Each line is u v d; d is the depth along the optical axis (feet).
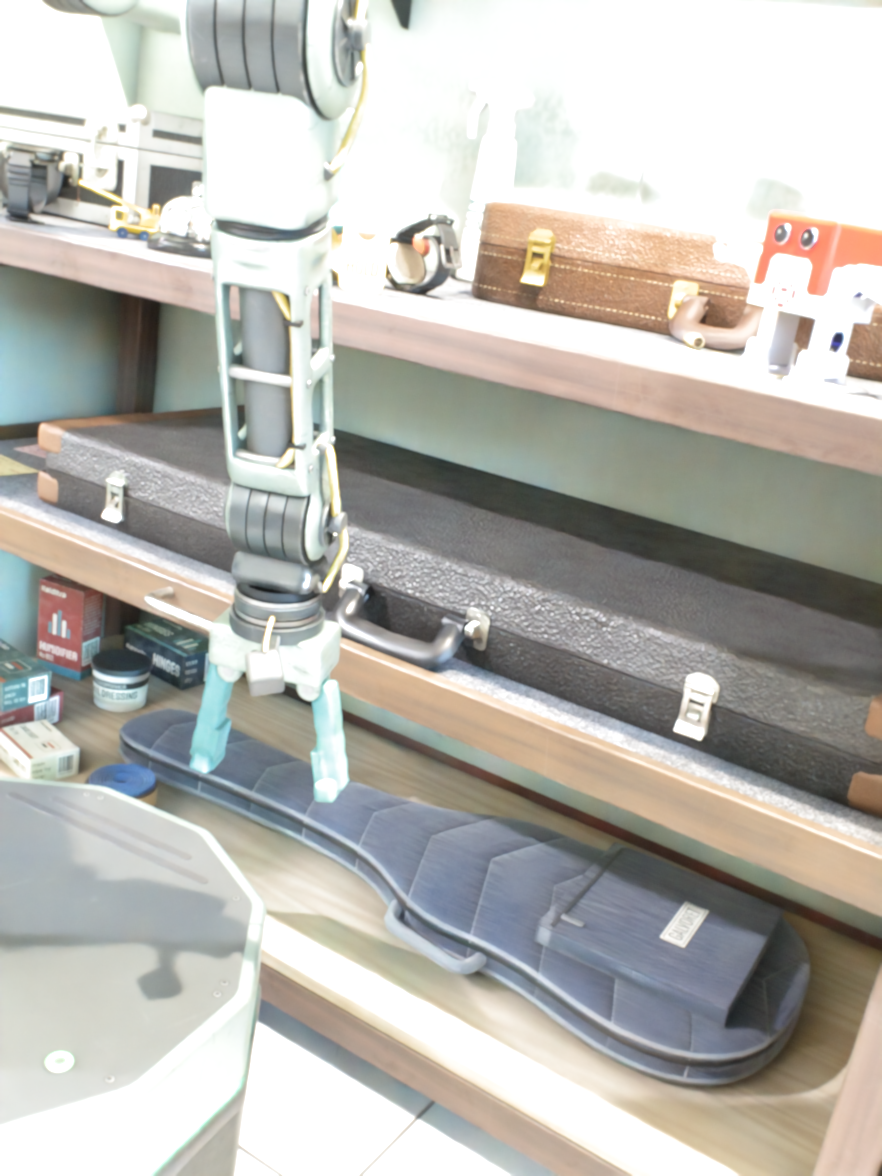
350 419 5.743
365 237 4.815
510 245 4.021
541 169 4.948
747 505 4.764
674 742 3.427
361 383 5.664
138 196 4.630
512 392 5.235
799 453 2.790
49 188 4.786
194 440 4.721
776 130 4.413
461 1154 3.874
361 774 5.571
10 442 5.548
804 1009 4.351
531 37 4.854
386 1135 3.905
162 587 4.068
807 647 3.401
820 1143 3.704
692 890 4.523
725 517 4.824
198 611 3.997
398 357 3.342
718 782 3.217
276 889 4.574
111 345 6.397
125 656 5.903
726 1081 3.840
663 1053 3.799
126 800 4.004
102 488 4.491
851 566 4.590
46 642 6.087
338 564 2.751
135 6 3.539
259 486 2.602
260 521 2.629
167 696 6.056
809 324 3.538
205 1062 3.005
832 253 2.929
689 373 2.925
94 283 3.928
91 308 6.209
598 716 3.524
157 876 3.607
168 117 4.635
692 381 2.894
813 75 4.305
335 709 2.877
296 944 4.266
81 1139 2.707
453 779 5.662
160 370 6.357
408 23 5.126
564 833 5.327
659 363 3.057
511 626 3.630
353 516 4.005
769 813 3.034
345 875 4.739
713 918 4.358
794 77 4.341
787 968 4.278
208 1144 3.145
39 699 5.400
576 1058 3.911
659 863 4.679
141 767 4.989
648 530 4.440
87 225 4.730
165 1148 2.939
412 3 5.112
